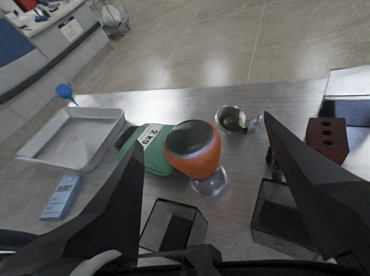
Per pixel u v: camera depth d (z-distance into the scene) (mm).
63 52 2852
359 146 376
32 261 87
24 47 2521
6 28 2434
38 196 552
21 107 2479
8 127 2396
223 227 357
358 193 73
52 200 507
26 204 546
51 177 585
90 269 93
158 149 429
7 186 616
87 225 97
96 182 519
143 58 3039
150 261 359
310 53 1935
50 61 2736
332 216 78
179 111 596
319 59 1845
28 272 100
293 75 1821
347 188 76
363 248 68
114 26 3910
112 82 2853
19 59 2478
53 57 2763
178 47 2907
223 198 389
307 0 2530
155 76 2586
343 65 1711
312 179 86
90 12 3243
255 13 2816
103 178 520
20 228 501
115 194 117
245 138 462
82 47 3124
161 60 2815
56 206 490
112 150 578
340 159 344
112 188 118
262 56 2146
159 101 659
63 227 100
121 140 571
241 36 2548
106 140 569
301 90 500
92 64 3328
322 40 1995
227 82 2053
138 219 137
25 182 605
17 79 2454
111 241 111
